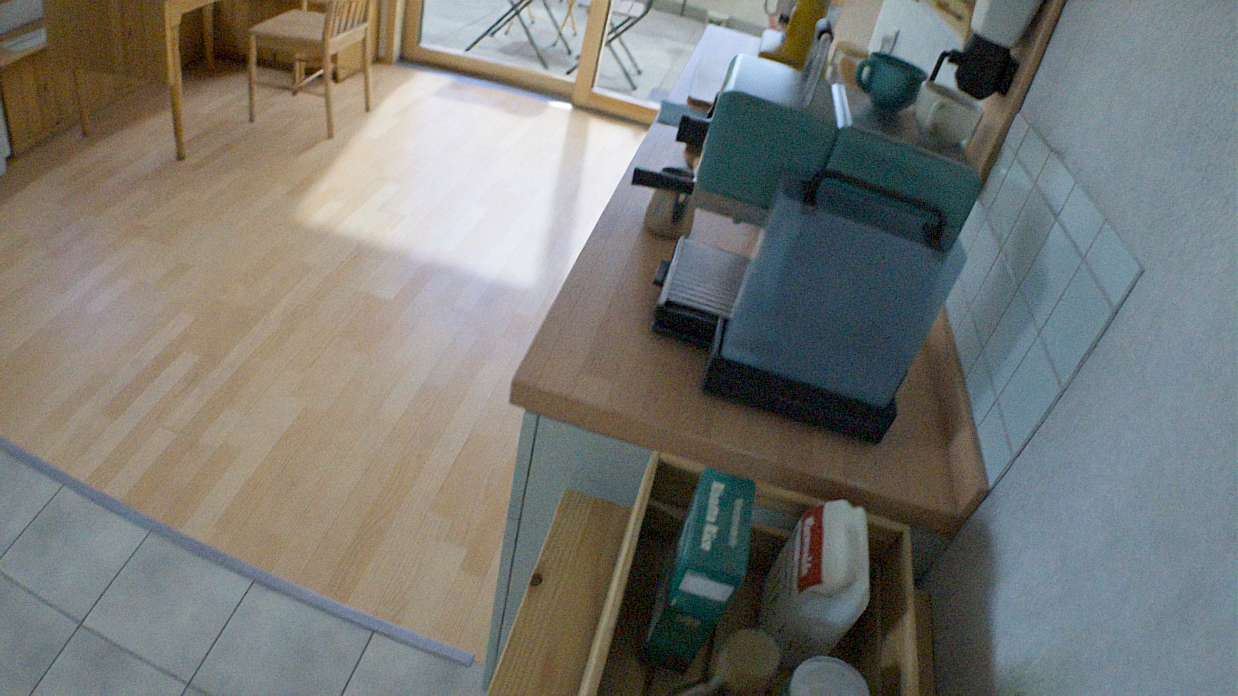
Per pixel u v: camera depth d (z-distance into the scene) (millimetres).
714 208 820
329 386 1959
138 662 1240
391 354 2111
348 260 2423
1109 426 554
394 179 2913
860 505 796
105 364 1818
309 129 3143
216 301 2124
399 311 2270
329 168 2892
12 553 1316
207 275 2211
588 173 3287
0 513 1378
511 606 1084
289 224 2523
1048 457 644
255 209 2558
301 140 3046
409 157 3088
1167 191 535
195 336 1988
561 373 825
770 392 813
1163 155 549
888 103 768
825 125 706
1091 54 723
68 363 1784
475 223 2762
